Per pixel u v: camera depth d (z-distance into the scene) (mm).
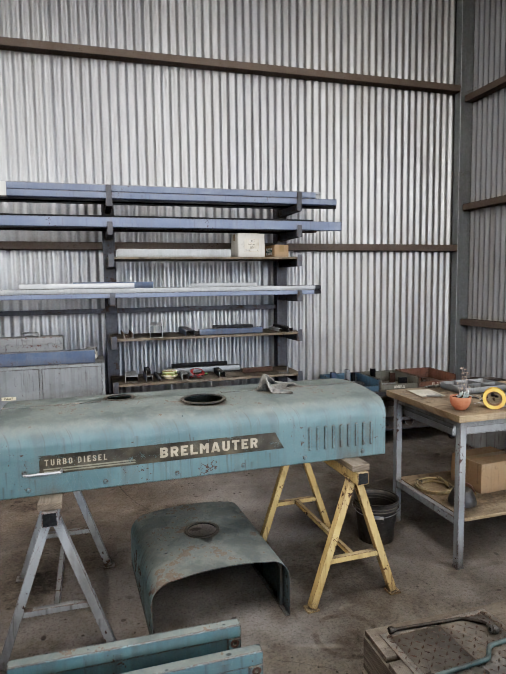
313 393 2662
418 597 2614
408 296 5637
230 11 4857
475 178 5555
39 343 4208
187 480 4215
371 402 2604
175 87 4773
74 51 4421
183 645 1313
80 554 3078
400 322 5635
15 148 4451
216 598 2630
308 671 2127
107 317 4572
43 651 2264
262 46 4968
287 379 5088
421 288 5671
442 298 5741
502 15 5086
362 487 2545
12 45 4289
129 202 4329
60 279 4639
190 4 4747
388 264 5537
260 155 5050
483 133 5398
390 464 4518
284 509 3652
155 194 4171
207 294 4365
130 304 4826
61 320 4669
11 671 1207
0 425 2169
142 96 4697
